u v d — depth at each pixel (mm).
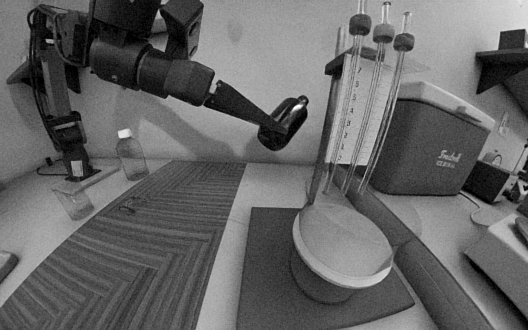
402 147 188
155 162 410
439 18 223
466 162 188
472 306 54
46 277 65
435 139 172
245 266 136
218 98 129
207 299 113
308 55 324
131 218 190
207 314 101
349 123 98
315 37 300
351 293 107
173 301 104
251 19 276
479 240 81
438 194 227
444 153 182
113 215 186
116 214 190
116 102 345
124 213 196
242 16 271
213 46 305
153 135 411
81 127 229
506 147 438
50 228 119
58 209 158
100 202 207
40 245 89
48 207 152
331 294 107
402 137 184
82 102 321
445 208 188
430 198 219
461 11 186
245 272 130
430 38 264
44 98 264
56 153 367
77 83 283
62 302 57
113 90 325
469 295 61
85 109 336
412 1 216
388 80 82
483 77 277
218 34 290
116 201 219
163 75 115
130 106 358
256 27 287
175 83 107
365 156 112
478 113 140
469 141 167
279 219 206
